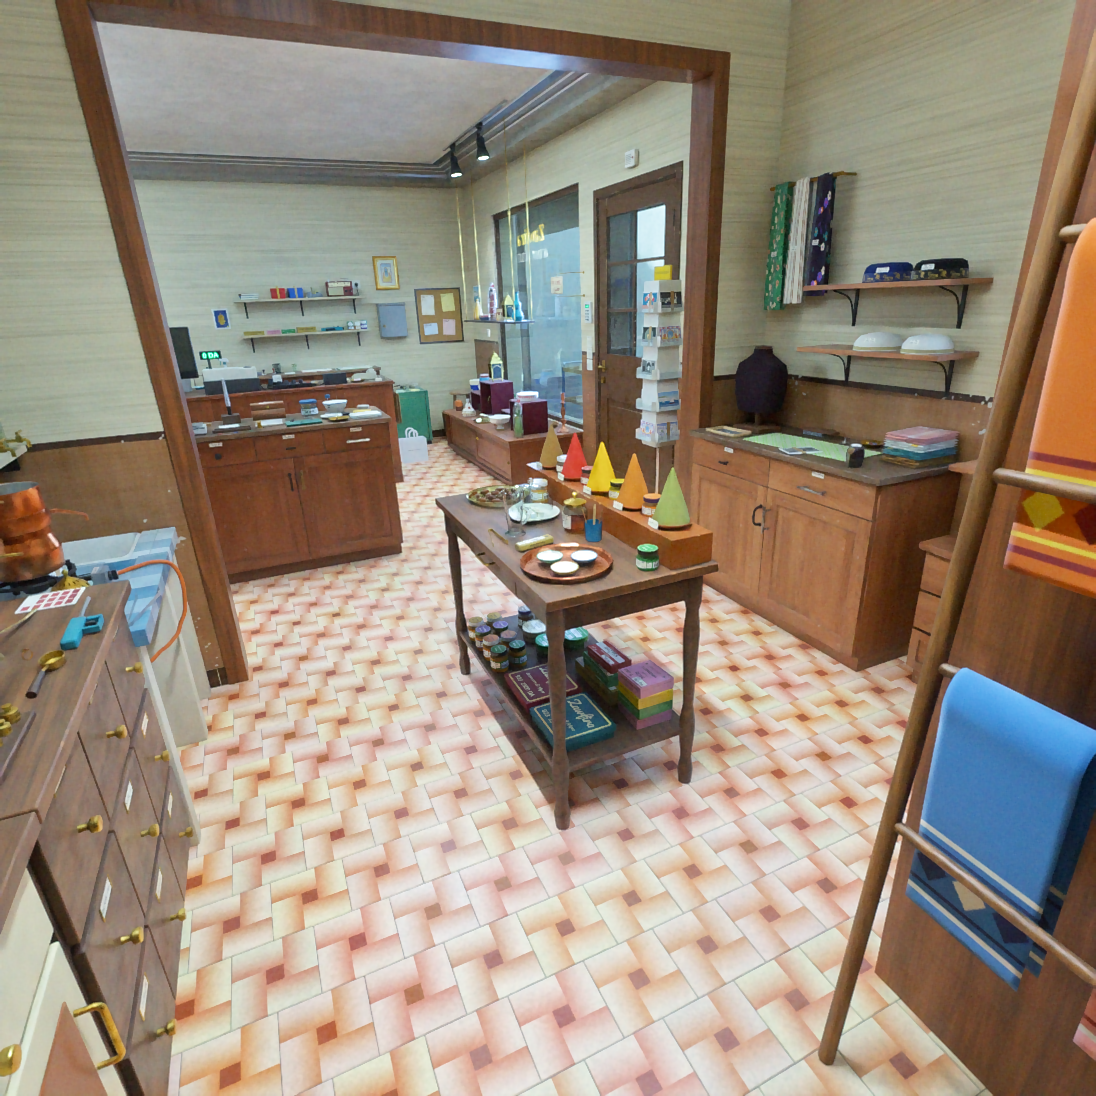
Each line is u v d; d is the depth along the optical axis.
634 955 1.607
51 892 0.972
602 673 2.255
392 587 3.766
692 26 2.779
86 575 2.098
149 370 2.359
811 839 1.925
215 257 6.466
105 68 2.132
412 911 1.748
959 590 1.012
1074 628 1.007
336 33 2.303
